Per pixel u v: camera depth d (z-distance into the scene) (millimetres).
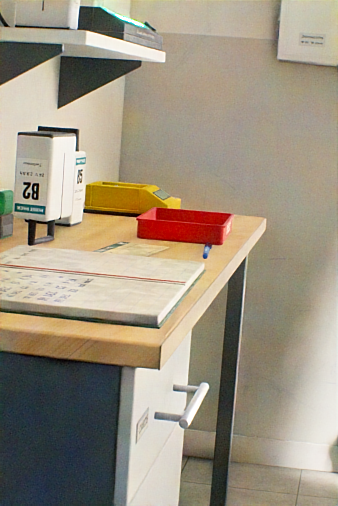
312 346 2975
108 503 1124
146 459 1215
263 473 2963
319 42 2746
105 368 1104
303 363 2986
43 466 1131
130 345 1085
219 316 3011
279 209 2942
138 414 1137
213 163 2958
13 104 2022
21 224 1918
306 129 2900
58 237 1786
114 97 2864
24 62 1678
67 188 1701
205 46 2919
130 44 1943
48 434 1125
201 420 3060
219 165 2956
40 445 1129
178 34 2928
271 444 3022
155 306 1198
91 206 2156
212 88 2931
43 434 1126
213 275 1517
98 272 1393
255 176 2942
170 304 1232
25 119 2107
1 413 1132
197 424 3064
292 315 2974
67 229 1893
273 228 2952
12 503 1144
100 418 1112
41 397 1121
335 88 2871
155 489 1303
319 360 2976
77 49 1859
